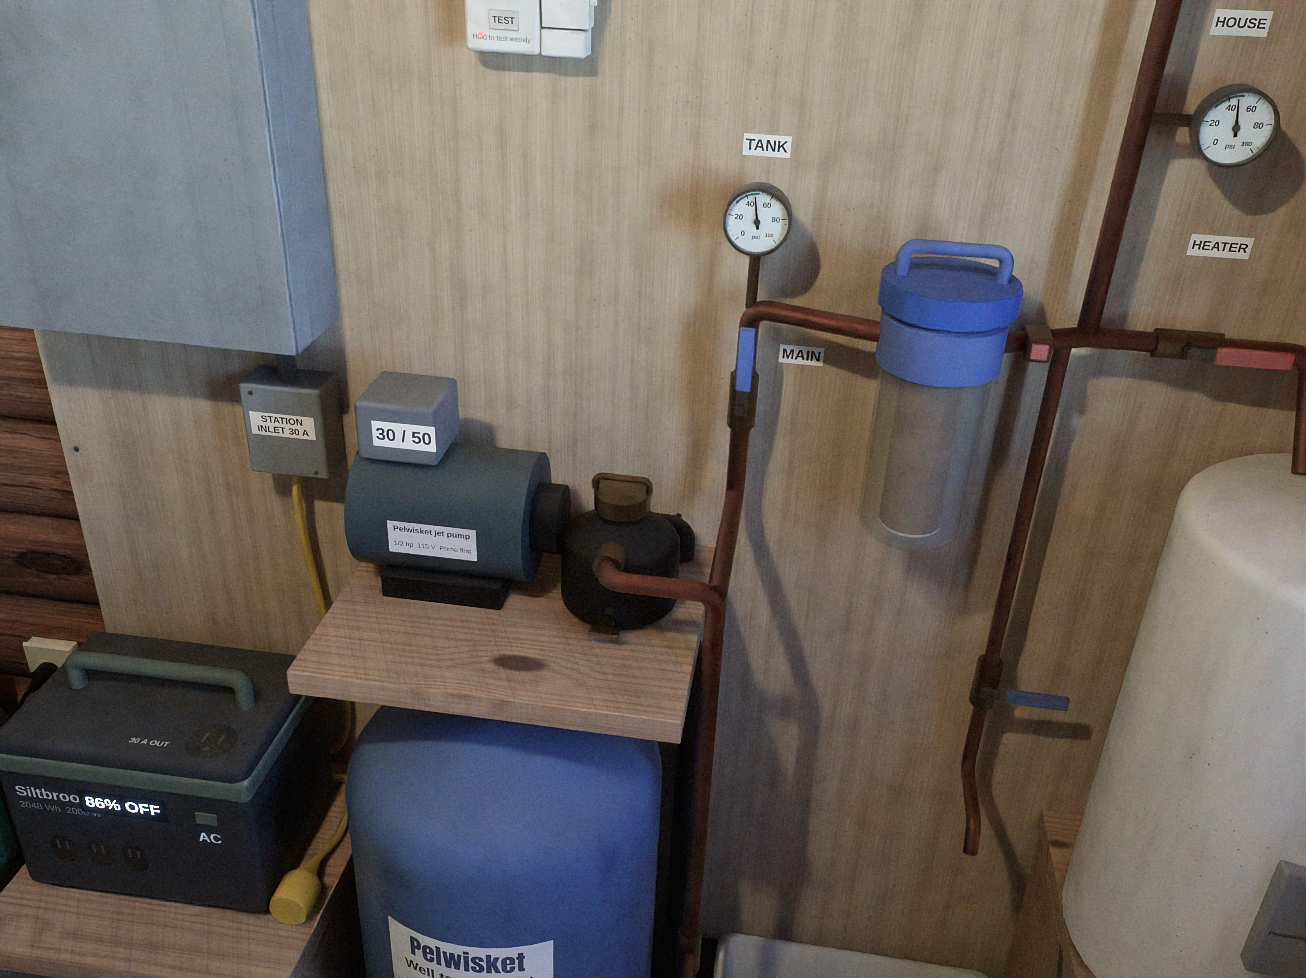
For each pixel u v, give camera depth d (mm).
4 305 1319
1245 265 1218
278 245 1234
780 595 1501
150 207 1235
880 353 1205
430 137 1279
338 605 1339
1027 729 1545
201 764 1380
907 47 1164
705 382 1371
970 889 1698
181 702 1471
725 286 1310
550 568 1422
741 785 1668
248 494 1548
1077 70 1152
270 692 1494
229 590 1633
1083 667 1485
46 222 1261
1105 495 1366
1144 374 1289
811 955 1758
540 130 1257
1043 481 1369
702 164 1249
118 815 1432
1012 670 1503
